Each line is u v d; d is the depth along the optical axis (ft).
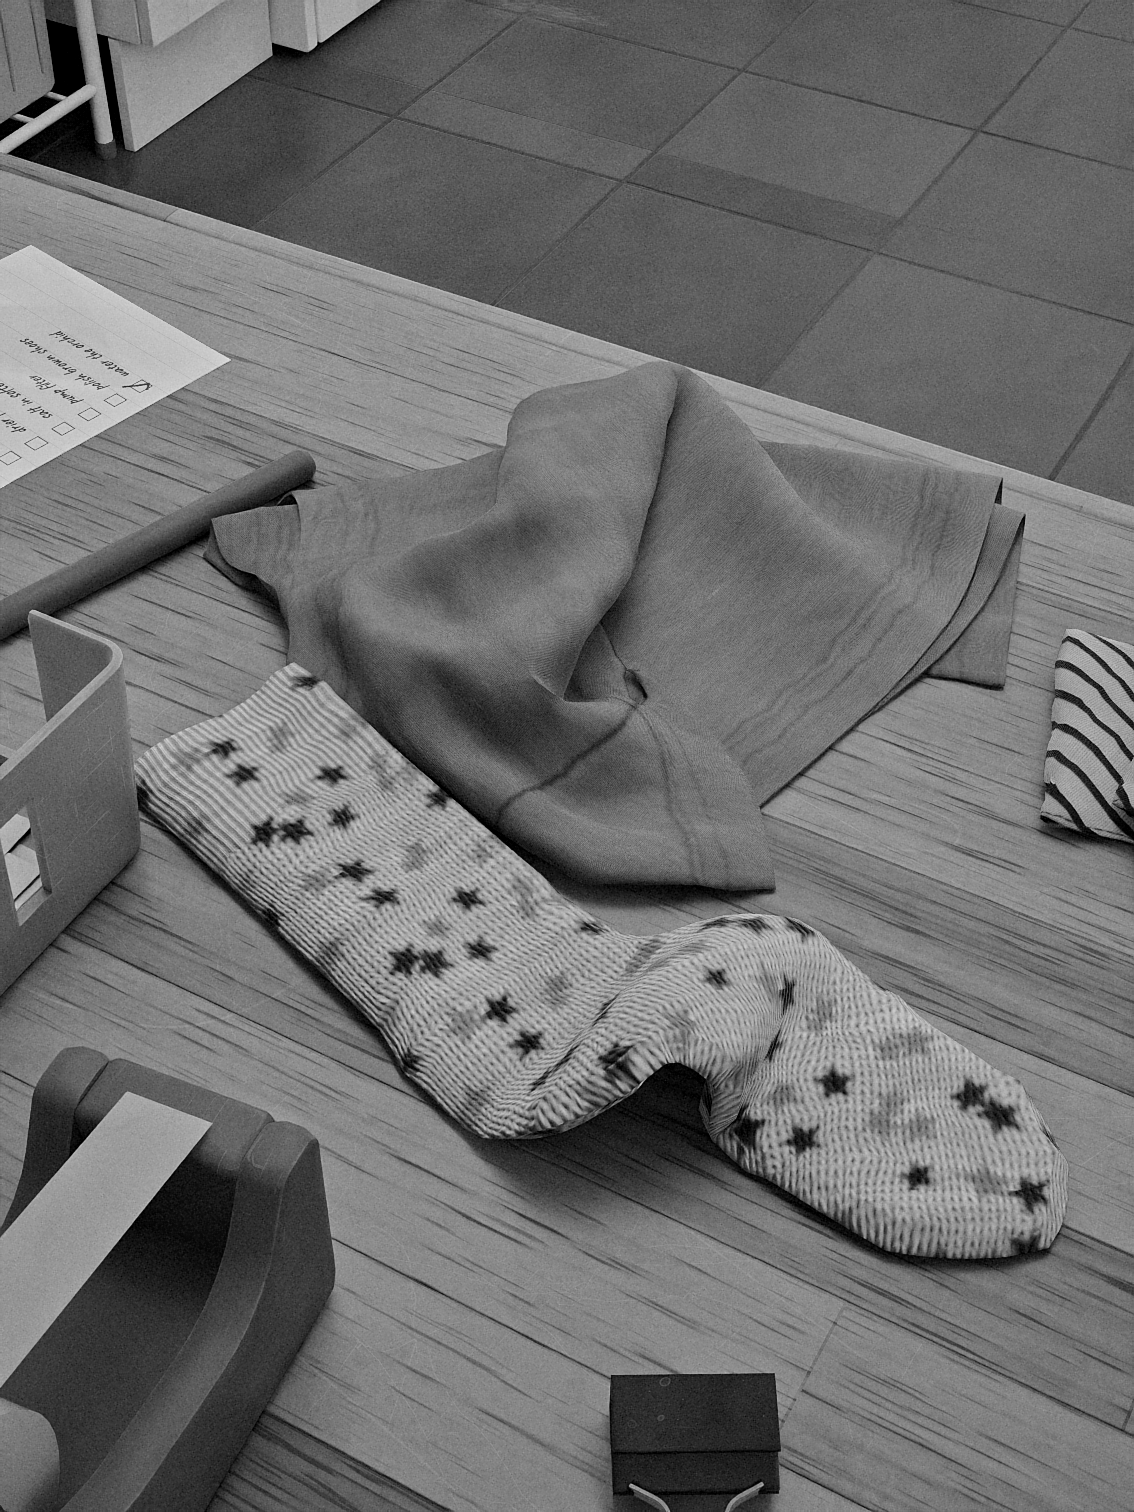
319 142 8.780
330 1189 1.523
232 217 8.353
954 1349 1.433
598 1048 1.486
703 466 2.018
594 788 1.763
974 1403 1.405
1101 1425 1.394
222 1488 1.361
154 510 2.085
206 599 1.989
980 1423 1.395
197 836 1.743
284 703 1.835
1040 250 8.190
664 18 9.596
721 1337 1.439
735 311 7.881
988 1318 1.450
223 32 8.957
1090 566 2.027
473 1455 1.378
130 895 1.724
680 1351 1.432
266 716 1.831
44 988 1.655
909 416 7.408
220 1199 1.348
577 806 1.758
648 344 7.724
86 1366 1.343
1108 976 1.666
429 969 1.616
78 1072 1.369
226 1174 1.325
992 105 9.019
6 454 2.149
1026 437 7.321
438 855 1.713
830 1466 1.373
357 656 1.829
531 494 1.870
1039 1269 1.477
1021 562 2.031
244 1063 1.603
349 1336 1.439
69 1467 1.294
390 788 1.764
